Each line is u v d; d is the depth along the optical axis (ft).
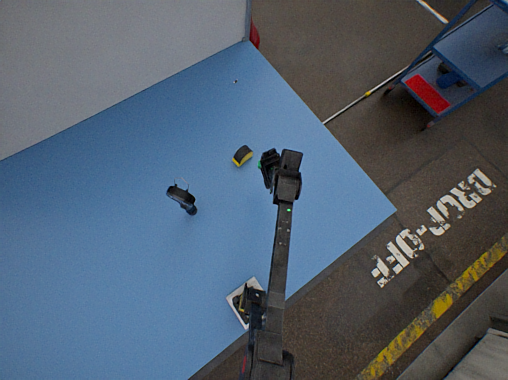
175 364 2.896
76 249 3.230
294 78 7.434
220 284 3.176
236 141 3.791
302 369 5.202
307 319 5.488
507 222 6.358
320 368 5.221
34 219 3.322
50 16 2.526
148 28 3.198
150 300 3.086
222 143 3.771
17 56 2.644
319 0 8.455
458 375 4.867
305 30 8.028
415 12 8.449
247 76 4.163
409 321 5.566
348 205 3.561
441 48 5.856
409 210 6.344
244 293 2.523
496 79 5.144
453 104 6.750
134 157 3.645
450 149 6.928
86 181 3.507
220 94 4.033
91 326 2.978
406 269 5.900
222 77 4.136
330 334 5.418
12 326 2.954
